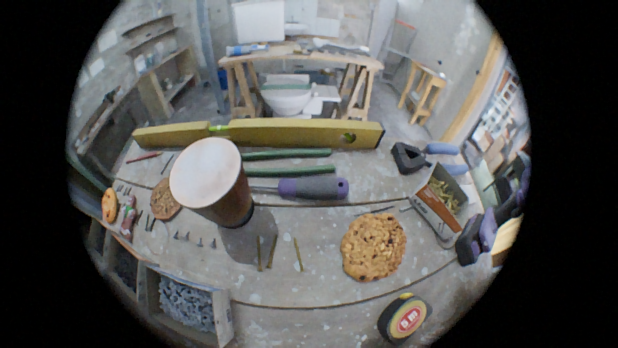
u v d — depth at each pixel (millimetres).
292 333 100
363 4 1459
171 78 1937
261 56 849
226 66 884
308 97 1200
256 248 180
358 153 286
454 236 159
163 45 1447
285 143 284
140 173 237
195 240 176
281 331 101
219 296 108
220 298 108
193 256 159
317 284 150
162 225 179
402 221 199
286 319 116
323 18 1732
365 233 181
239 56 885
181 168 131
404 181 246
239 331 93
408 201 220
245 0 1446
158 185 215
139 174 235
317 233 196
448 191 195
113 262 71
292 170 246
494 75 386
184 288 108
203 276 143
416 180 246
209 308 96
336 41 2009
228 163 137
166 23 1258
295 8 1615
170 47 1639
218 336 61
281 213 214
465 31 512
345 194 209
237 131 261
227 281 145
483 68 452
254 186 225
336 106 1452
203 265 154
